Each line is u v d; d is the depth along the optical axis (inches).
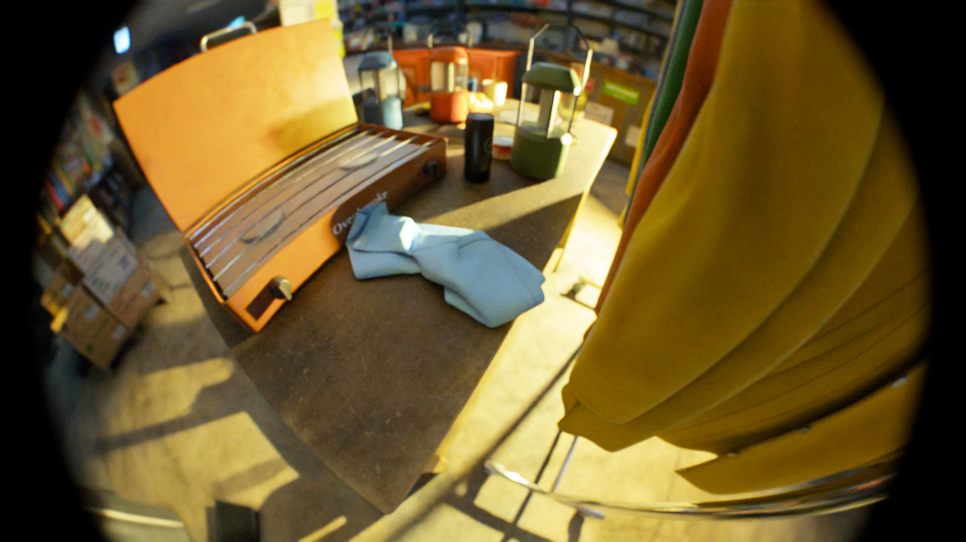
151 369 32.13
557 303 51.32
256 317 10.40
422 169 17.47
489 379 34.45
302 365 10.20
